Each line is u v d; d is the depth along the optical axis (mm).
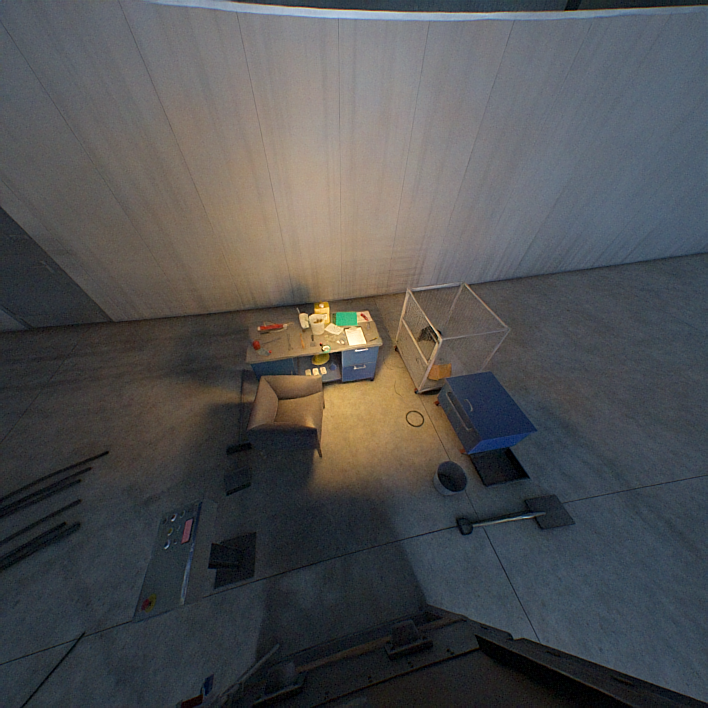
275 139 3075
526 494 2680
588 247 5322
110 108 2705
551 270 5579
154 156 3000
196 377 3633
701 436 3165
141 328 4308
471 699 693
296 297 4727
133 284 3999
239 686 1249
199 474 2762
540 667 680
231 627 2042
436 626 1418
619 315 4666
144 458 2879
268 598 2140
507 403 2767
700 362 3938
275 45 2605
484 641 934
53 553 2355
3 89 2537
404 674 938
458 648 1020
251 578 2218
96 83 2585
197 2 2373
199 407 3307
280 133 3047
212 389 3497
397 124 3208
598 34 3075
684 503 2687
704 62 3507
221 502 2586
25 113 2652
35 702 1856
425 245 4482
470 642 1073
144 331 4260
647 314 4684
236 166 3184
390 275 4790
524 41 2967
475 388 2893
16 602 2165
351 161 3372
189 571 1427
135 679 1900
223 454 2902
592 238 5173
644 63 3363
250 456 2887
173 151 2996
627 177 4396
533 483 2752
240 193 3386
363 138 3232
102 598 2162
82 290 3930
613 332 4366
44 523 2501
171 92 2693
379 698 826
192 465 2825
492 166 3792
